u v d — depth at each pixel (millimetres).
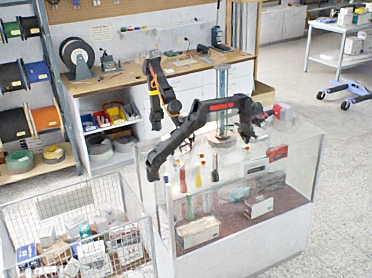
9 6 3053
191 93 3505
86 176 3462
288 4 7127
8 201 3189
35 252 1876
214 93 3630
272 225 2162
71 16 3284
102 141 3584
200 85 3512
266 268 2372
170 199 1700
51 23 3235
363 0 7723
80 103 3671
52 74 3172
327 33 7675
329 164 3426
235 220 2143
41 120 3221
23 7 3103
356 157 3506
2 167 3393
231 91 3718
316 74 5558
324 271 2362
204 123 1628
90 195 2050
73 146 3318
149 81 1976
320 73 5586
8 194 3279
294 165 3440
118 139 3724
